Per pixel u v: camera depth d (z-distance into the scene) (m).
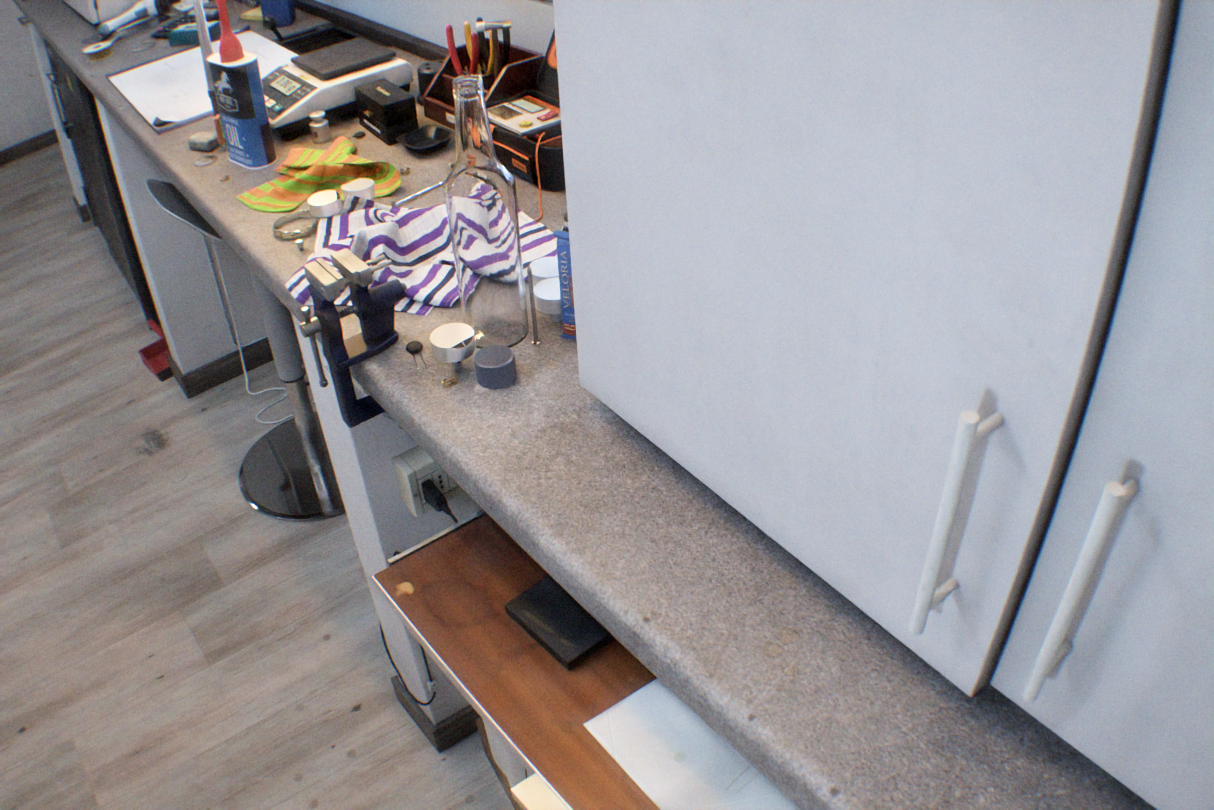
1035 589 0.533
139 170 2.233
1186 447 0.414
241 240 1.203
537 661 0.820
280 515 2.225
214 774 1.681
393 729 1.770
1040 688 0.513
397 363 0.962
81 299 3.110
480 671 0.813
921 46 0.437
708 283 0.664
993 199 0.442
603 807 0.706
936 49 0.431
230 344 2.641
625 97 0.652
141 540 2.181
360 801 1.644
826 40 0.486
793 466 0.667
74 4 2.389
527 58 1.419
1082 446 0.468
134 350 2.831
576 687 0.797
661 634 0.689
